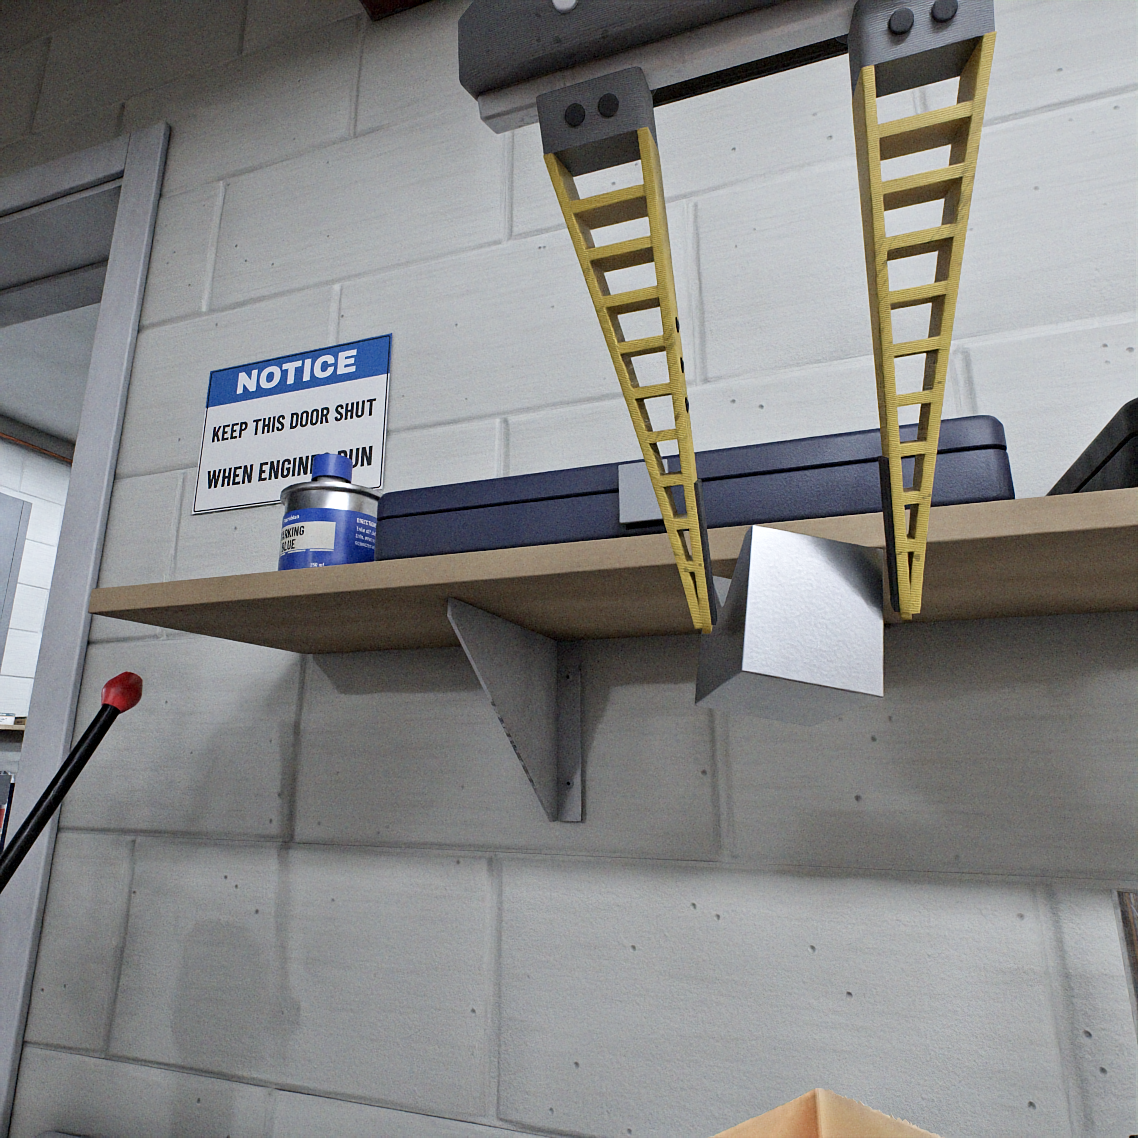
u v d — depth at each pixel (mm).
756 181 707
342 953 655
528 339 748
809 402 635
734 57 156
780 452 392
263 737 739
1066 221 602
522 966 602
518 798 637
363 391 799
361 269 847
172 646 805
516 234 785
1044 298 593
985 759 529
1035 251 604
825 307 652
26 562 3317
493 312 771
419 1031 616
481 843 639
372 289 834
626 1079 556
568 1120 563
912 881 527
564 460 701
